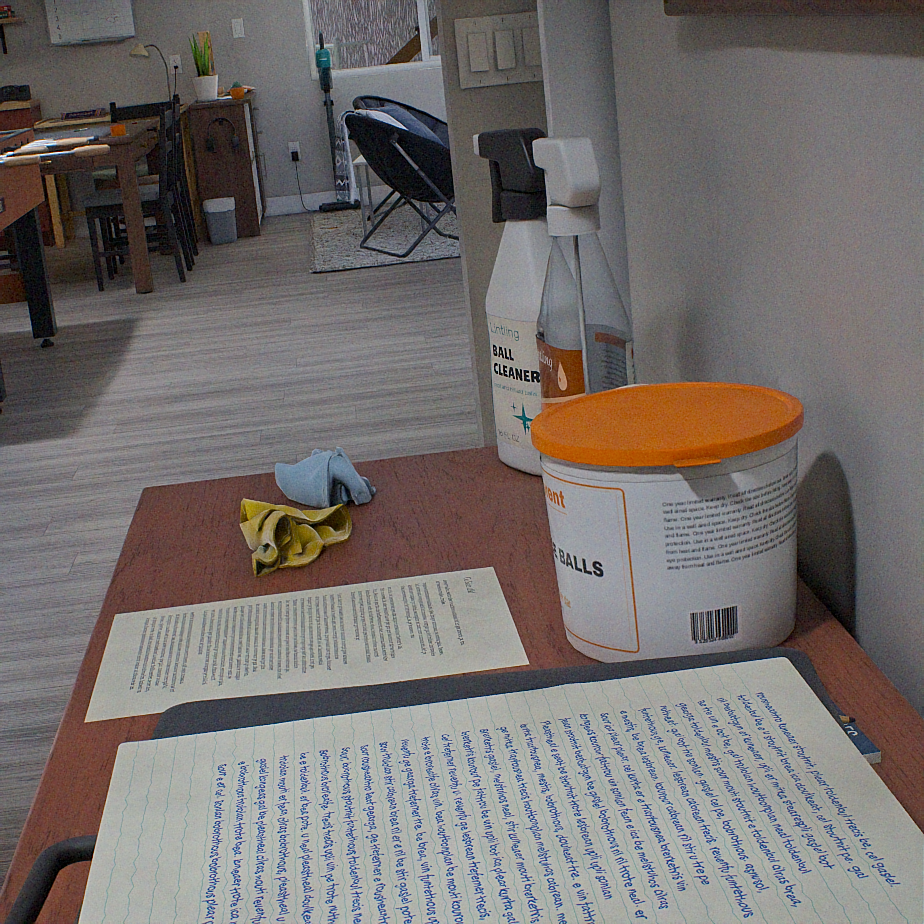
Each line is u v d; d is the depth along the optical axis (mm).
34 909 612
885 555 932
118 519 4489
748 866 550
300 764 659
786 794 595
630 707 680
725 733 648
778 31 1020
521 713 685
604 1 1607
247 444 5144
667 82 1362
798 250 1034
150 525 1316
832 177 946
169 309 7785
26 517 4599
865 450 945
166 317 7576
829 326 987
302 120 10956
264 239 9924
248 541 1210
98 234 11018
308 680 975
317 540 1206
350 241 9284
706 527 907
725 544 913
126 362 6631
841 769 609
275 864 583
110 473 4970
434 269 8147
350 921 541
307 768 654
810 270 1013
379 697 717
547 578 1105
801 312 1044
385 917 541
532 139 1282
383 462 1428
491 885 554
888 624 941
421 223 9410
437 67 10999
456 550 1180
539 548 1166
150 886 577
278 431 5266
